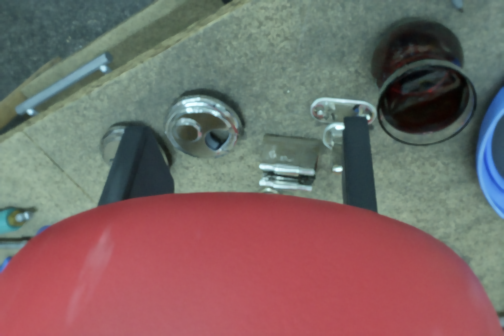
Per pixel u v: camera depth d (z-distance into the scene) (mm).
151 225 52
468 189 404
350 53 343
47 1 1317
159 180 90
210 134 414
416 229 57
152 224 52
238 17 341
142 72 385
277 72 363
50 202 513
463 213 422
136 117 416
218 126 382
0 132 1679
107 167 463
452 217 427
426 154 388
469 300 52
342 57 346
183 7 1027
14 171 491
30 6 1336
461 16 314
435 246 56
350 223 52
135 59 408
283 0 327
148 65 380
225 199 54
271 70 363
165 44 383
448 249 58
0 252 594
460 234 439
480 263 458
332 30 335
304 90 369
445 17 316
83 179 481
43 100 535
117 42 1112
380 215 56
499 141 366
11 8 1351
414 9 316
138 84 393
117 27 1089
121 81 394
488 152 363
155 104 404
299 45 346
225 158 429
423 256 52
